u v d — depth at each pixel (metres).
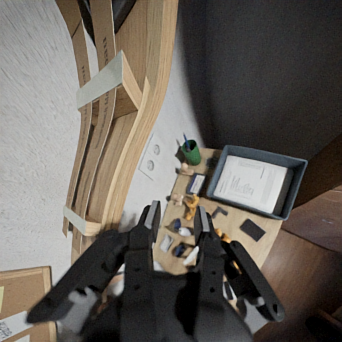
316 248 0.868
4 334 0.190
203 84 0.368
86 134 0.143
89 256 0.050
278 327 1.047
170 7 0.109
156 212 0.081
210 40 0.314
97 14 0.104
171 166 0.471
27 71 0.131
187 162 0.499
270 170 0.355
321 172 0.369
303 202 0.451
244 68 0.326
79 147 0.156
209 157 0.451
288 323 1.001
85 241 0.209
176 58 0.257
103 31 0.103
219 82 0.366
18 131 0.133
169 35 0.112
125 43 0.132
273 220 0.378
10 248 0.158
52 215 0.191
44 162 0.153
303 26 0.275
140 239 0.062
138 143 0.139
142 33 0.118
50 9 0.136
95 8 0.104
